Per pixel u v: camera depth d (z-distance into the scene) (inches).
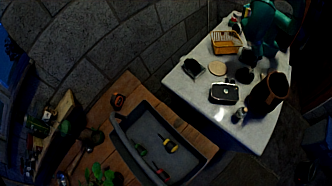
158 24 24.08
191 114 24.74
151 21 22.22
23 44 5.49
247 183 27.98
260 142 12.54
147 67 29.84
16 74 8.45
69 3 8.88
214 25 44.80
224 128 15.55
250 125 14.41
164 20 24.55
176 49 34.75
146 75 31.27
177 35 31.22
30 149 7.39
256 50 13.47
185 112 28.57
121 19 17.17
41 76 10.32
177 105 29.25
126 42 20.94
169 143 14.02
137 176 11.34
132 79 22.88
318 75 20.19
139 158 8.32
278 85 11.37
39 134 11.93
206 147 13.81
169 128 16.22
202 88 19.66
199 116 20.50
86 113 21.69
